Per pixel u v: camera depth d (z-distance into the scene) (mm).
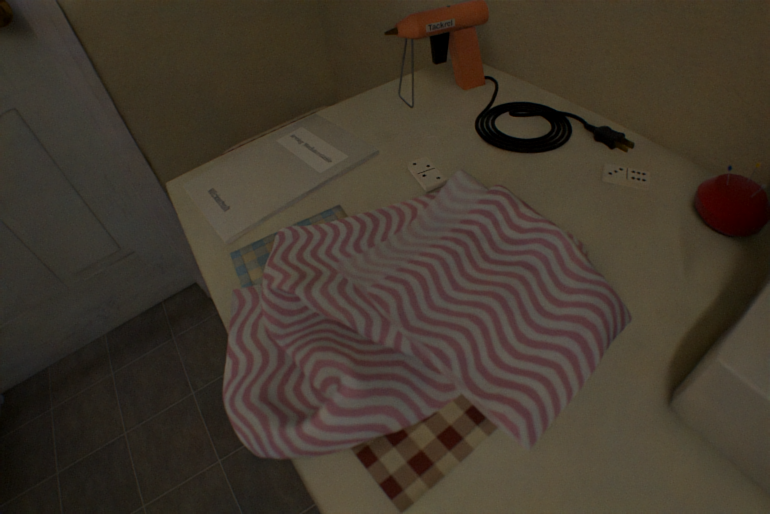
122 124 869
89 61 755
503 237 344
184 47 868
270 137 522
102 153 962
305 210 424
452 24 483
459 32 498
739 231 317
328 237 387
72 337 1192
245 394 283
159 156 981
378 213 405
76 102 859
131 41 795
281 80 1057
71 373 1179
